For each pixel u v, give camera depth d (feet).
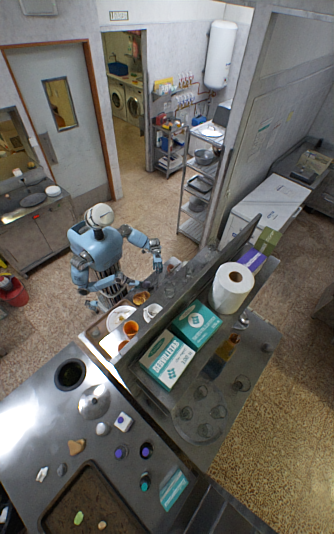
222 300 3.296
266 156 9.748
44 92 7.835
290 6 4.375
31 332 8.239
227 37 11.892
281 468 6.505
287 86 7.238
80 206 11.746
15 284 9.040
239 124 6.274
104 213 4.304
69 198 8.802
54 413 4.517
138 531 3.662
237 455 6.601
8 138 14.476
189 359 2.864
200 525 3.608
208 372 5.065
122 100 18.435
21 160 8.672
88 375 4.977
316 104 11.212
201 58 13.087
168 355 2.872
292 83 7.410
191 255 11.096
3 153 9.562
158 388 2.887
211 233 9.920
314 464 6.620
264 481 6.306
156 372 2.741
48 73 7.624
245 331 5.897
